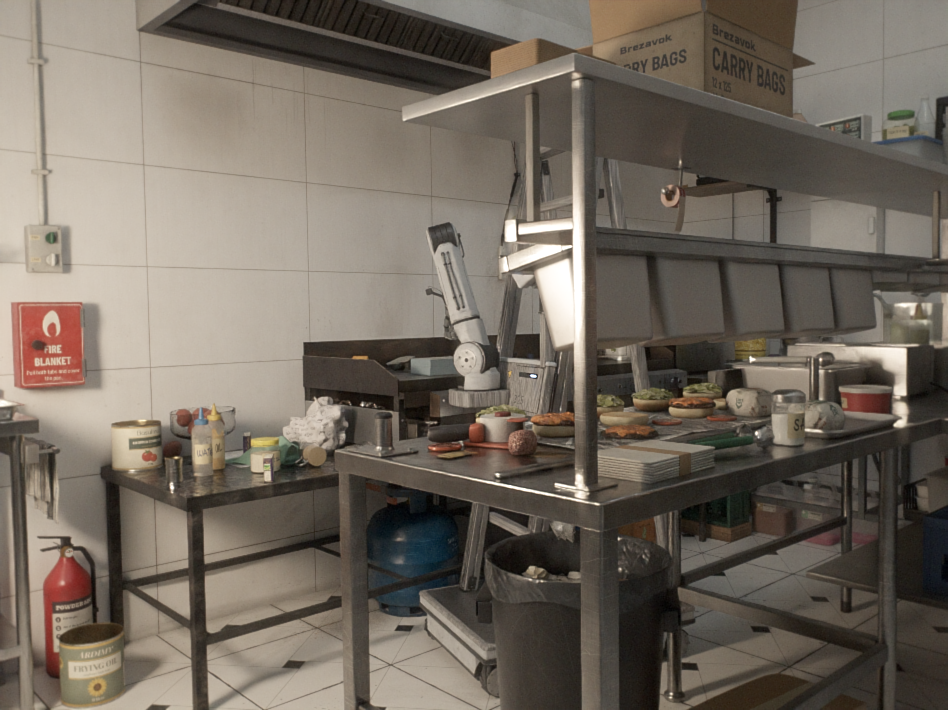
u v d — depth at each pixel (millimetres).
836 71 4378
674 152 1885
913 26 4092
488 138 4040
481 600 1889
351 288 3534
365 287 3581
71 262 2787
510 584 1786
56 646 2638
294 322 3355
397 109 3671
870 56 4248
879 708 2002
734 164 2049
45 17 2715
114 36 2861
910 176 2273
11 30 2650
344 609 1716
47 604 2641
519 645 1802
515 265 1606
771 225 4659
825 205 4342
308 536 3423
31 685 2354
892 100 4178
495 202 4081
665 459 1353
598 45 1721
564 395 2552
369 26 3477
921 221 4102
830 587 3423
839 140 1822
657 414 2211
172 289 3019
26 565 2337
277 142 3285
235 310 3184
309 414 3117
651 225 4933
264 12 3166
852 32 4309
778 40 1746
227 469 2779
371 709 1690
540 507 1285
